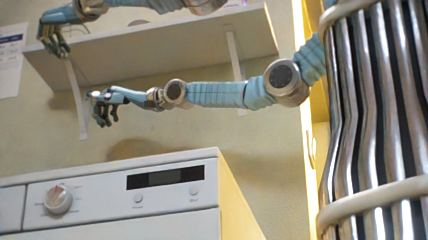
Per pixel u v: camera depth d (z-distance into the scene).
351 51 1.159
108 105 1.839
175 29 1.830
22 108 2.084
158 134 1.919
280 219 1.715
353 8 1.175
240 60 1.951
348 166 1.032
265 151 1.811
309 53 1.550
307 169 1.815
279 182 1.761
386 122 1.043
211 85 1.654
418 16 1.113
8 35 2.234
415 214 0.960
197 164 1.229
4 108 2.101
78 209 1.248
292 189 1.743
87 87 2.051
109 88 1.775
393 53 1.127
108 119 1.836
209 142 1.866
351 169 1.033
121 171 1.263
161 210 1.206
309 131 1.922
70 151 1.968
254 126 1.853
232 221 1.278
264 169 1.788
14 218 1.274
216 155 1.232
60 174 1.295
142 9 2.142
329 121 3.227
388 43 1.140
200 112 1.917
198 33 1.847
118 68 1.976
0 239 1.266
